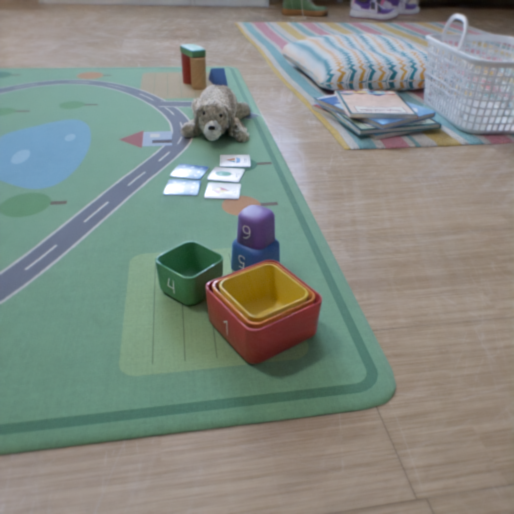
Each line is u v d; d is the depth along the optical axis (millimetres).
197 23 2295
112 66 1549
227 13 2596
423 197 841
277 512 378
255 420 446
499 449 430
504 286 632
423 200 831
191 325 546
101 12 2486
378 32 2210
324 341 531
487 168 955
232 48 1840
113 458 412
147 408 451
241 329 480
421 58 1371
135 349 513
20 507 375
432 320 572
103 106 1193
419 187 874
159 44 1860
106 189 820
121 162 915
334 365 502
